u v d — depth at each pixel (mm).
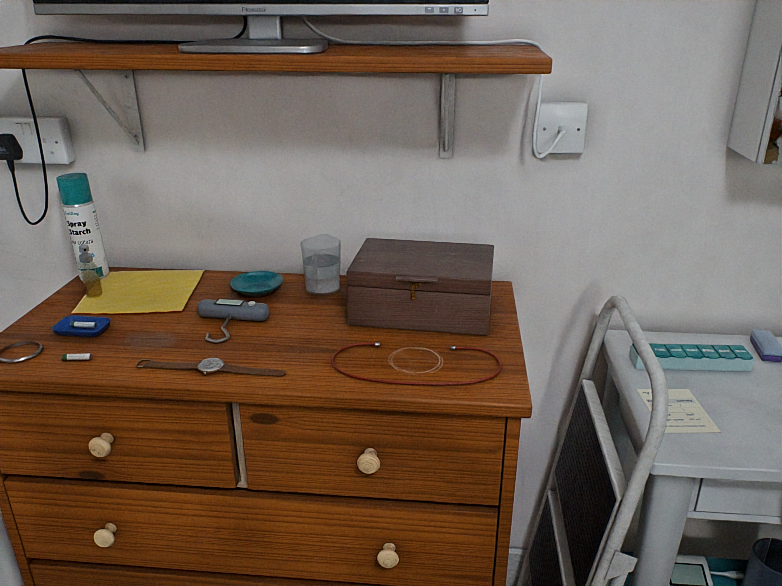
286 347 1085
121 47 1111
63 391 999
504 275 1356
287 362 1041
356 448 1014
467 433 984
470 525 1055
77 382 992
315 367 1028
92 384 990
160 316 1189
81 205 1275
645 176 1249
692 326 1363
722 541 1580
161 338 1114
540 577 1390
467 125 1241
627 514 1001
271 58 976
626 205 1274
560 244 1318
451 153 1256
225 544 1121
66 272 1448
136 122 1288
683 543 1594
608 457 1112
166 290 1288
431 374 1009
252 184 1327
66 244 1421
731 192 1246
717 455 991
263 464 1044
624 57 1168
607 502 1066
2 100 1305
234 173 1321
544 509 1452
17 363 1039
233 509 1088
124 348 1082
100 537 1098
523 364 1036
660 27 1143
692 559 1449
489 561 1082
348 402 960
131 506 1106
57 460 1080
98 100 1287
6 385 1005
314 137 1277
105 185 1357
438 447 999
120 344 1095
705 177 1239
